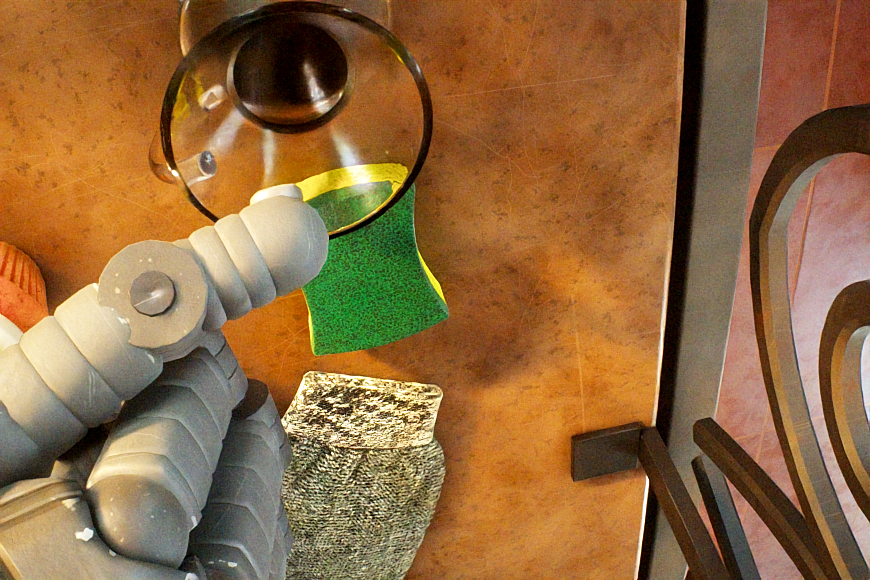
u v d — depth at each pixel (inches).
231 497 4.88
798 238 52.02
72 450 5.78
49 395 4.15
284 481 21.10
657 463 21.41
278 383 19.23
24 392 4.11
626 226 18.33
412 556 23.47
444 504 22.81
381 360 19.35
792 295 54.92
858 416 14.74
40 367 4.16
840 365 14.62
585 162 17.18
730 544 21.39
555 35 15.41
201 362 4.99
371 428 20.02
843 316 14.04
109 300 4.30
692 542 19.52
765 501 18.69
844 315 14.00
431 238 17.63
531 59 15.62
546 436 21.90
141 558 3.88
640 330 20.25
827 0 42.36
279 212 4.61
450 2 14.70
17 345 4.23
